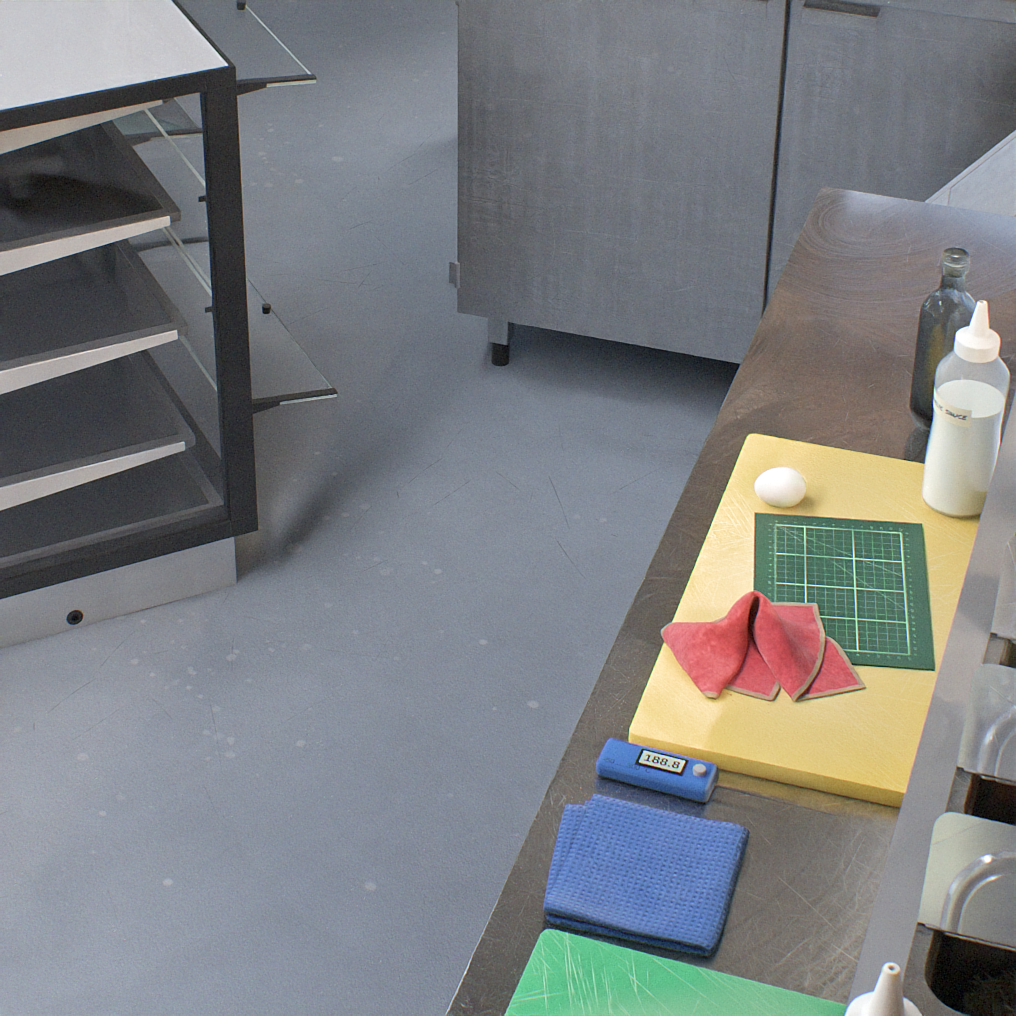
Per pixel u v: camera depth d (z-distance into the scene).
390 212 5.091
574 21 4.115
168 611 3.979
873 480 2.702
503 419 4.449
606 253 4.319
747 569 2.567
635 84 4.137
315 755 3.690
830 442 2.799
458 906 3.429
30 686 3.822
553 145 4.246
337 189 5.174
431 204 5.121
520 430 4.420
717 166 4.163
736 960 2.133
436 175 5.227
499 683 3.831
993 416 2.577
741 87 4.076
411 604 3.997
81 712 3.771
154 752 3.695
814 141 4.081
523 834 3.550
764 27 4.009
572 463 4.333
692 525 2.665
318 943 3.369
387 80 5.609
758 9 3.961
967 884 1.803
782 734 2.350
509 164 4.294
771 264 4.223
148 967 3.331
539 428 4.425
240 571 4.069
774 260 4.217
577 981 2.085
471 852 3.518
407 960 3.343
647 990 2.077
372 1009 3.270
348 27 5.847
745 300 4.275
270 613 3.976
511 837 3.544
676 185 4.207
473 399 4.504
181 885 3.461
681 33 4.062
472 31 4.187
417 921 3.405
